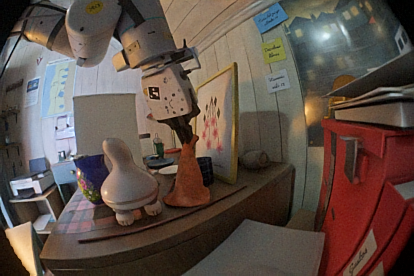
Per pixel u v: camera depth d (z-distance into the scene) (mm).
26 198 261
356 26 137
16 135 360
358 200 76
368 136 64
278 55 428
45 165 584
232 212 250
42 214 472
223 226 237
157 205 236
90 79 899
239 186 332
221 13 539
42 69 516
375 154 52
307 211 383
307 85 368
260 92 539
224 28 591
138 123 1210
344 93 134
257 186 313
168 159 687
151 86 241
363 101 65
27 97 435
